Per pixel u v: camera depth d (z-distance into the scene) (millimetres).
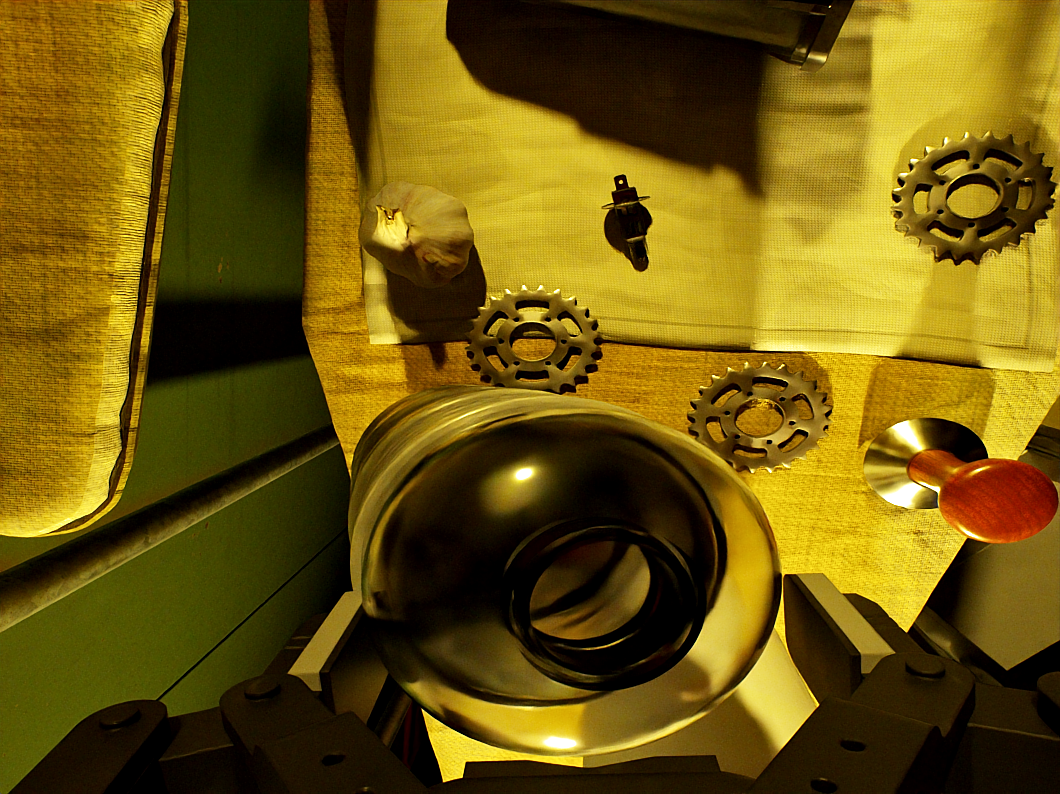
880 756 90
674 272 410
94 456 278
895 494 406
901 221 391
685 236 406
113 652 542
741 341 413
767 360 415
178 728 121
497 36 397
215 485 532
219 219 620
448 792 96
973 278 396
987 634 1110
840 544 429
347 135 414
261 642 802
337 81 409
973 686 111
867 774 87
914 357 406
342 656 136
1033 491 324
